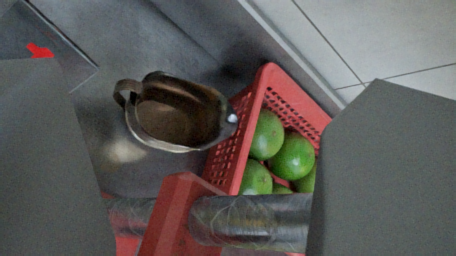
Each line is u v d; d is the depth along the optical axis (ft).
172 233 0.821
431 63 1.654
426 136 0.167
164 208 0.853
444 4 1.391
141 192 1.568
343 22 1.594
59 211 0.262
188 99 1.617
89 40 1.497
